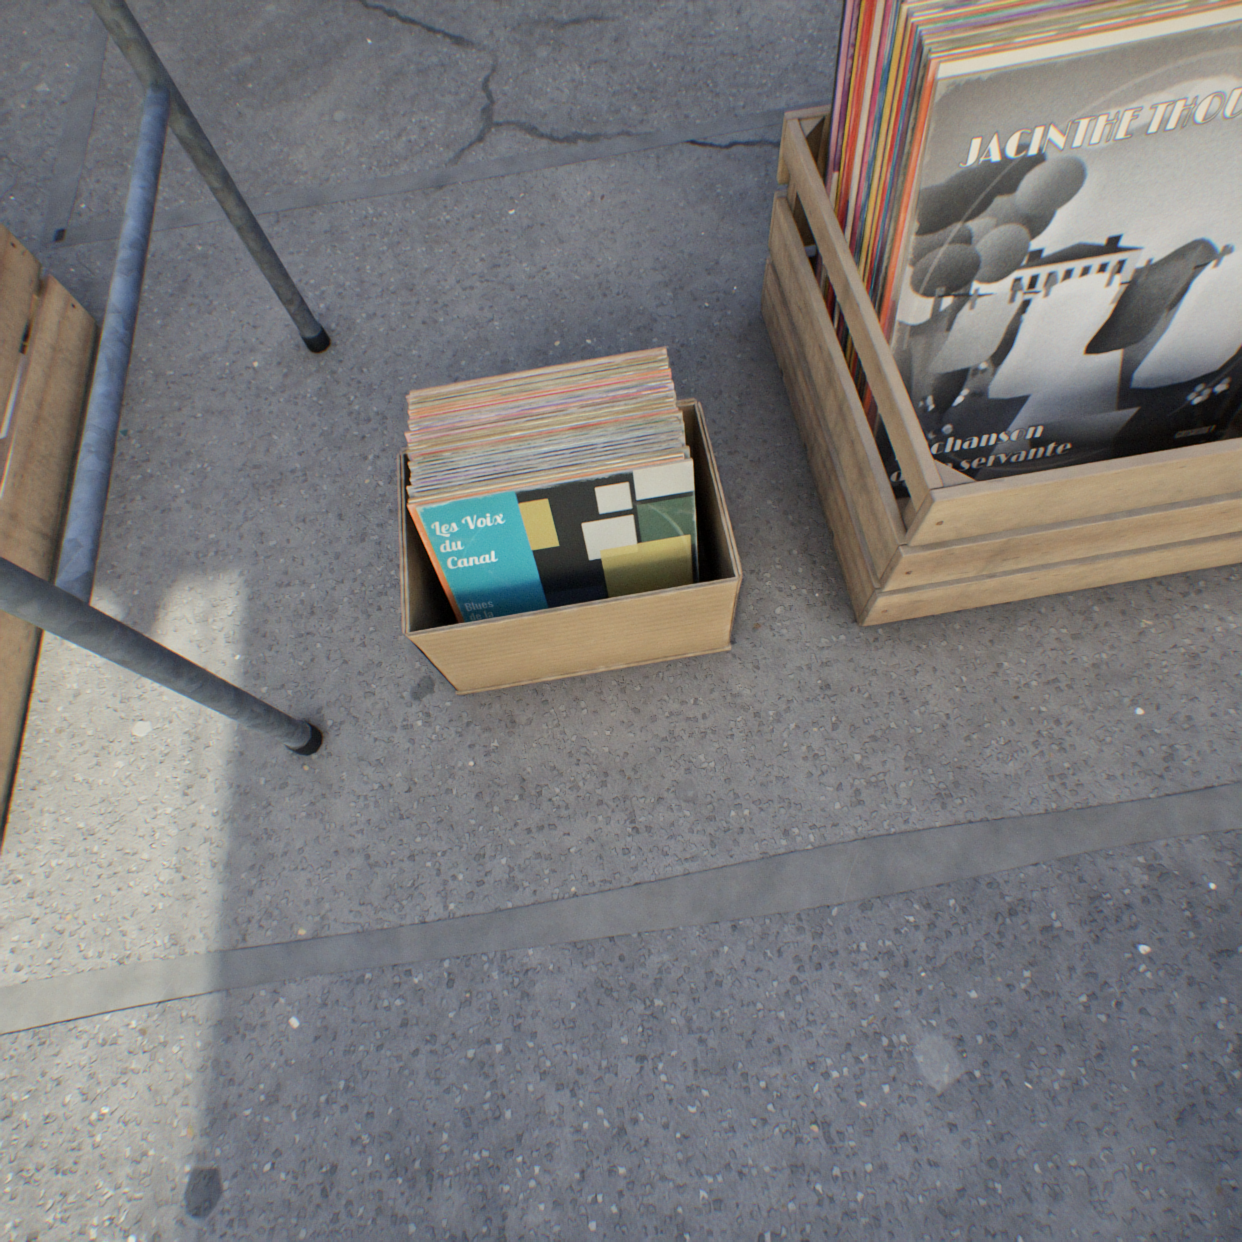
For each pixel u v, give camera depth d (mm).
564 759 582
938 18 418
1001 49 405
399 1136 488
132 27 501
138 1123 502
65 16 1072
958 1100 473
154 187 494
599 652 574
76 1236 480
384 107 935
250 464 722
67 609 352
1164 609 594
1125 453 634
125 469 731
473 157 883
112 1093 511
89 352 787
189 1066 514
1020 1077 476
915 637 601
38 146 954
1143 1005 487
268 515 696
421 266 814
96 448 399
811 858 538
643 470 475
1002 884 522
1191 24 405
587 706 598
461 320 777
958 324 520
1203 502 486
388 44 990
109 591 675
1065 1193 451
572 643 543
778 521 653
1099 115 428
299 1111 498
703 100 894
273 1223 474
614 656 587
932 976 503
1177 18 402
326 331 786
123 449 742
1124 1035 481
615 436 485
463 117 915
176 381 774
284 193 882
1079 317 527
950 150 432
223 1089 507
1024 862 526
